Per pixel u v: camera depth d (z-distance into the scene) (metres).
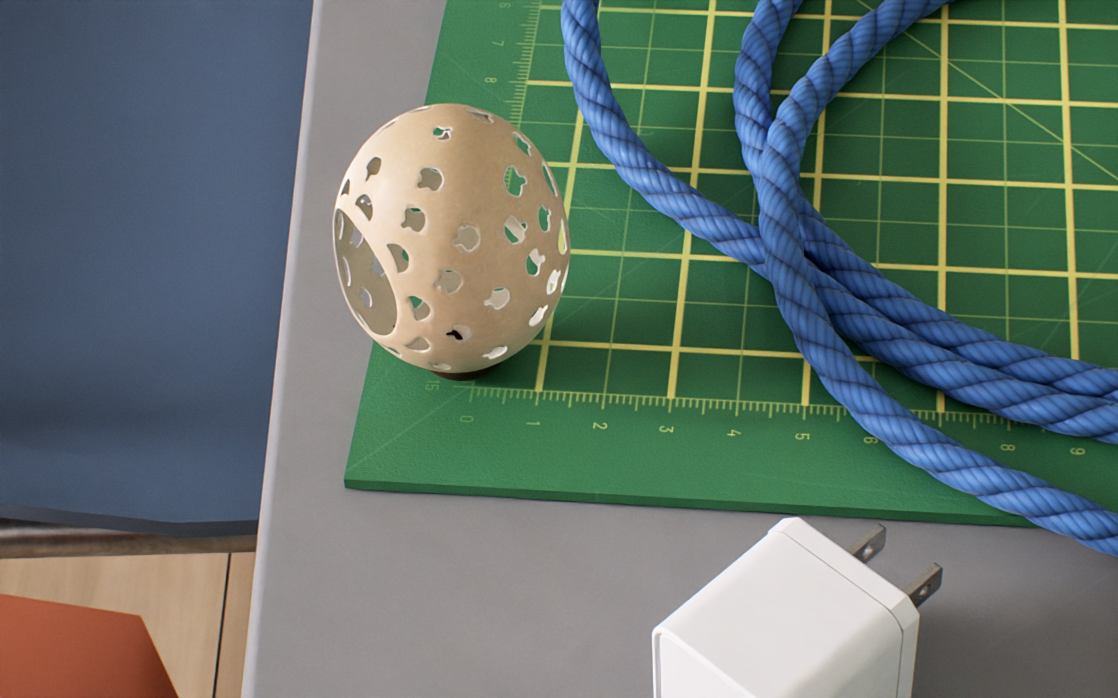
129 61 1.005
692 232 0.506
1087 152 0.520
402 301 0.448
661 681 0.424
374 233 0.445
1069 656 0.440
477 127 0.446
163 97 0.992
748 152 0.516
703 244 0.507
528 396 0.482
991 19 0.550
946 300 0.494
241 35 1.015
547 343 0.491
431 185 0.483
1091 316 0.489
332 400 0.488
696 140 0.528
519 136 0.453
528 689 0.440
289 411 0.487
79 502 0.832
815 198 0.515
